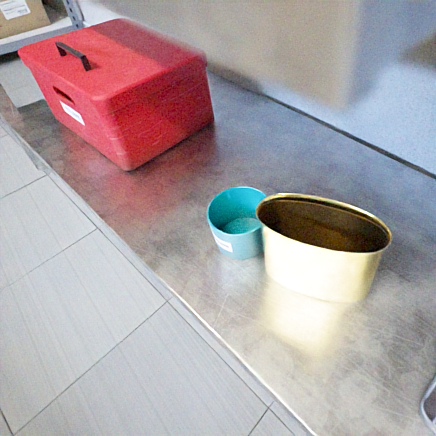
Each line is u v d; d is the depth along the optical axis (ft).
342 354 1.698
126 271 2.721
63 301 2.535
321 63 0.311
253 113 3.221
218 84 3.602
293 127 3.069
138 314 2.474
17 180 3.434
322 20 0.287
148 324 2.424
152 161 2.710
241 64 0.385
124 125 2.401
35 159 3.437
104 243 2.909
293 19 0.306
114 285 2.633
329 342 1.738
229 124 3.087
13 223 3.046
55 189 3.353
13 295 2.563
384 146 2.964
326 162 2.734
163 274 1.999
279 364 1.660
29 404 2.068
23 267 2.732
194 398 2.103
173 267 2.033
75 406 2.064
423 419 1.469
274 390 1.581
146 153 2.650
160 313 2.482
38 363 2.231
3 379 2.162
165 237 2.187
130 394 2.114
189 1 0.389
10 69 5.104
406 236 2.223
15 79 4.892
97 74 2.403
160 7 0.432
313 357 1.686
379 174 2.643
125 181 2.545
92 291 2.595
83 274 2.696
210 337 2.366
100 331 2.383
